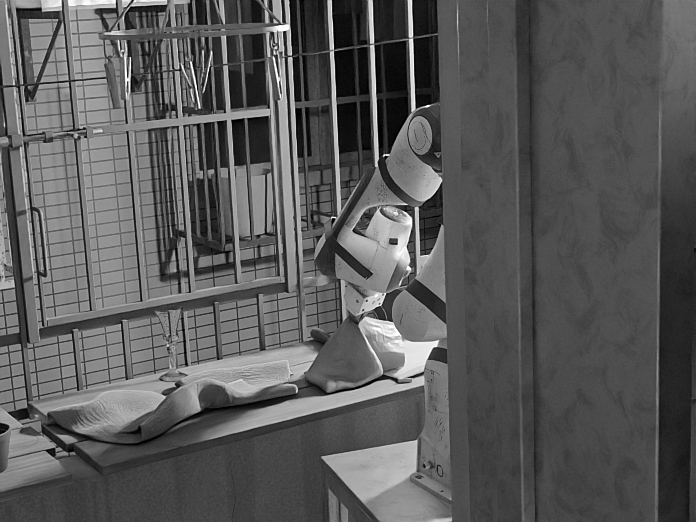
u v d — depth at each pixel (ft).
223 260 17.716
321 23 18.254
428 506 7.531
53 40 14.804
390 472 8.066
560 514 2.348
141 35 6.266
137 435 8.120
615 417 2.179
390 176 7.802
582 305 2.206
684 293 2.078
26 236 8.804
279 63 6.522
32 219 8.827
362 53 18.758
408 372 9.060
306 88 18.460
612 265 2.127
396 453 8.377
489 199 2.380
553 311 2.274
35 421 16.616
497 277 2.343
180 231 17.104
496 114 2.272
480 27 2.323
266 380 9.071
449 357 3.176
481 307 2.454
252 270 17.992
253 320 18.135
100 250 16.710
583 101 2.124
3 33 8.489
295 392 8.730
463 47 2.375
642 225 2.053
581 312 2.211
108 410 8.389
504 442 2.404
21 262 8.816
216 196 16.022
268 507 8.448
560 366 2.282
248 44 15.935
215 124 15.756
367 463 8.230
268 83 9.633
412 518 7.376
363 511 7.656
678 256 2.056
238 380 9.035
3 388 16.308
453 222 3.073
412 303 7.455
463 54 2.378
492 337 2.439
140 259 9.304
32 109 15.913
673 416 2.113
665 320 2.064
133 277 17.027
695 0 1.982
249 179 16.139
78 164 8.931
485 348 2.464
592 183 2.137
